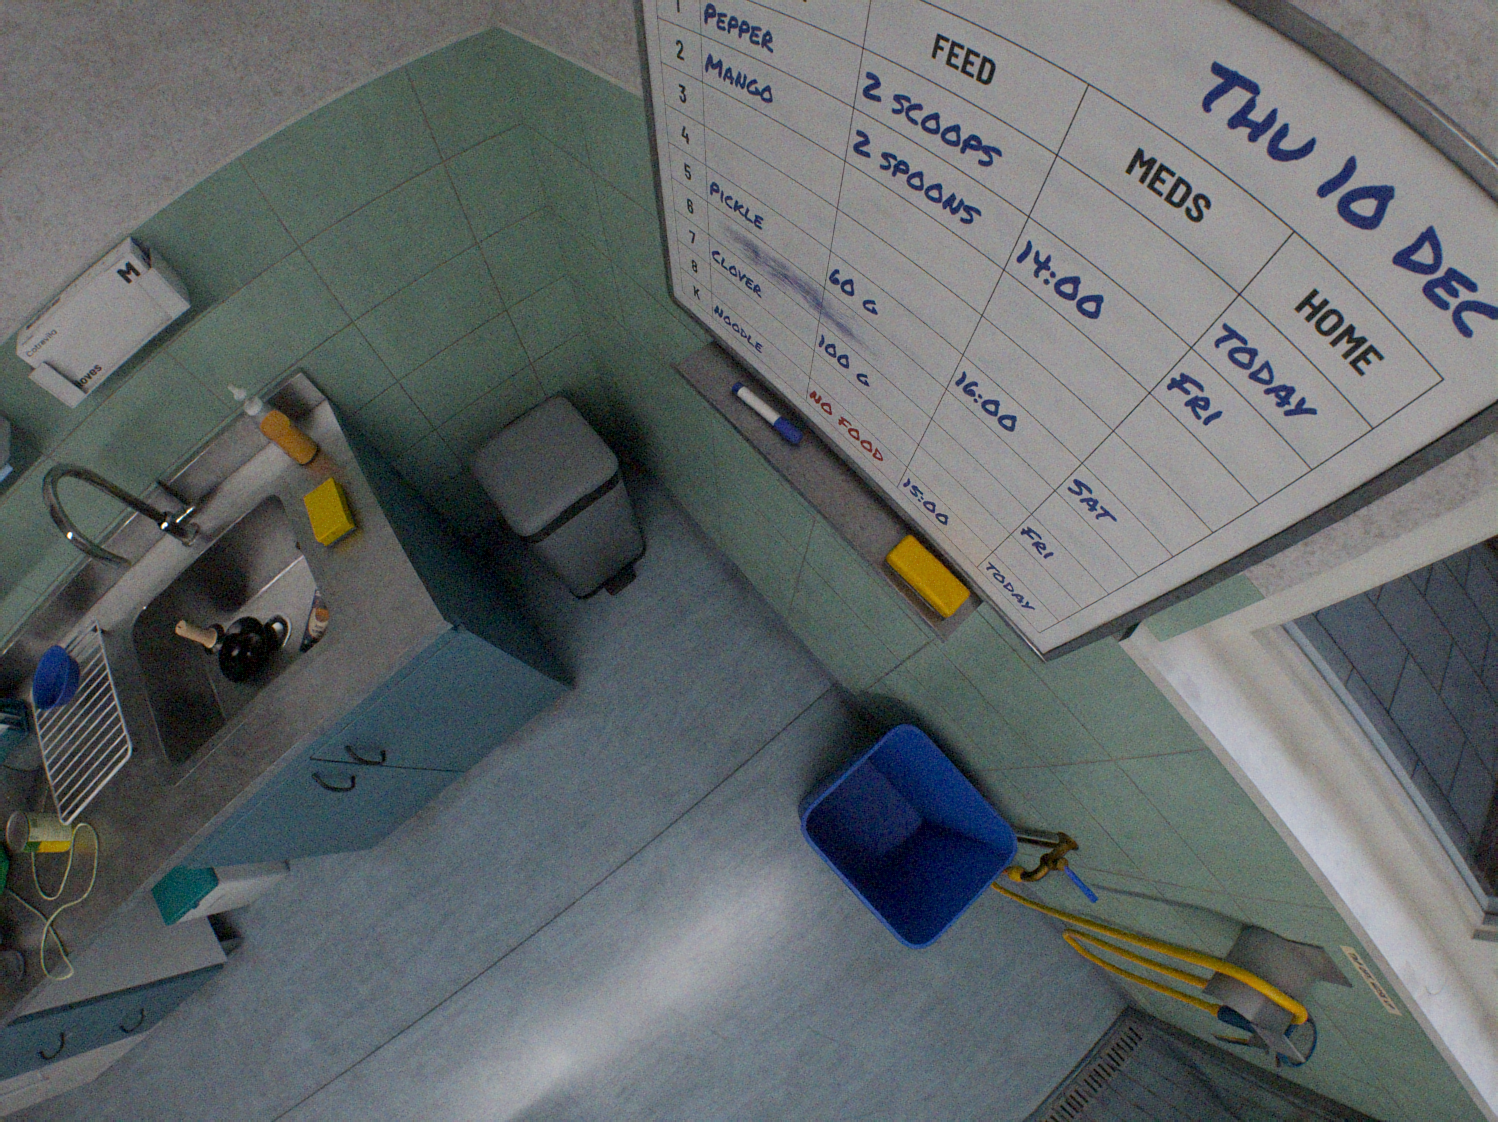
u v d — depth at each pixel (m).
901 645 1.101
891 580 0.730
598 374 1.622
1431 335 0.183
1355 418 0.242
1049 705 0.778
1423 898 0.392
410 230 0.899
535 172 0.989
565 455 1.341
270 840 0.933
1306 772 0.468
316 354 0.936
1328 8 0.141
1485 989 0.340
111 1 0.320
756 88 0.443
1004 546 0.621
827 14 0.336
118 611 0.815
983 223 0.378
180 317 0.675
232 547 0.923
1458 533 0.254
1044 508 0.529
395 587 0.868
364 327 0.977
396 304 0.995
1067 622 0.607
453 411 1.326
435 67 0.695
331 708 0.790
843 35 0.342
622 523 1.581
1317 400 0.257
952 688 1.030
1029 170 0.320
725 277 0.716
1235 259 0.252
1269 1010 0.522
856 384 0.652
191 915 1.101
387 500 1.003
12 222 0.386
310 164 0.675
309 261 0.795
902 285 0.489
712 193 0.609
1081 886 0.940
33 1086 0.665
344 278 0.870
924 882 1.309
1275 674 0.465
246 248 0.691
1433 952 0.384
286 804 0.894
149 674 0.800
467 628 0.974
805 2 0.339
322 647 0.823
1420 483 0.233
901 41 0.315
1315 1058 0.643
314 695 0.795
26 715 0.715
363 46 0.593
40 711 0.723
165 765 0.724
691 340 0.967
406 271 0.958
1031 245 0.360
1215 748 0.491
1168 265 0.289
